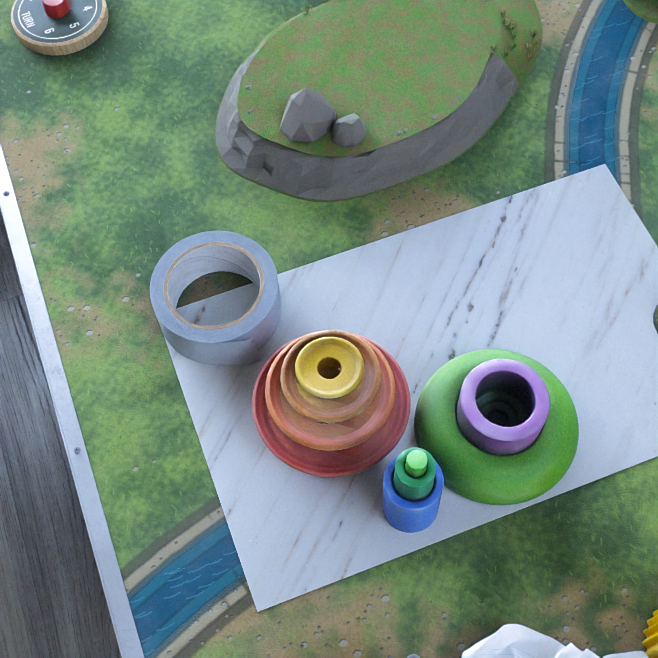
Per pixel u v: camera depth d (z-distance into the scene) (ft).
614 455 2.614
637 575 2.471
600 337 2.775
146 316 2.842
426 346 2.774
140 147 3.123
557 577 2.473
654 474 2.591
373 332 2.799
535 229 2.945
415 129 2.951
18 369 6.044
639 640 2.399
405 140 2.958
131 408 2.711
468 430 2.484
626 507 2.552
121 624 2.440
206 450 2.646
